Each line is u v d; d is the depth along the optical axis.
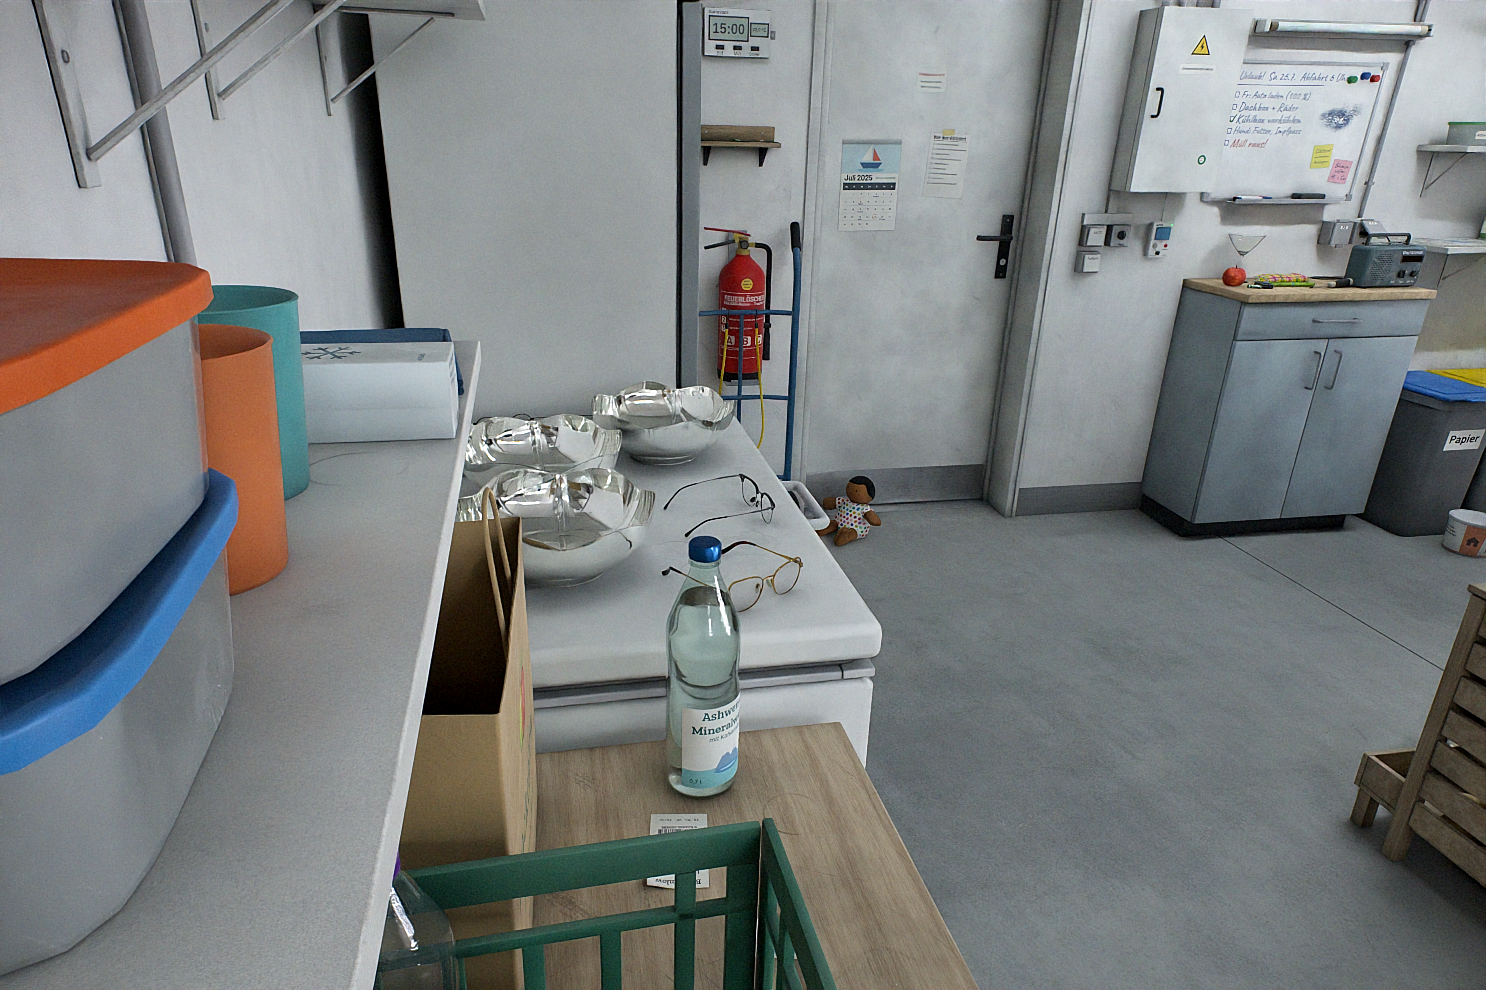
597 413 1.702
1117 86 3.177
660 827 0.960
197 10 0.897
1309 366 3.349
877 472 3.735
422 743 0.598
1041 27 3.229
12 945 0.233
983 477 3.845
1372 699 2.605
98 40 0.695
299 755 0.301
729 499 1.518
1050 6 3.210
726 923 0.655
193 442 0.363
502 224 1.772
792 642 1.133
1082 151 3.235
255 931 0.237
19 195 0.574
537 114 1.716
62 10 0.645
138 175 0.747
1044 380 3.534
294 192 1.234
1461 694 1.861
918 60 3.185
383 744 0.307
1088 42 3.097
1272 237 3.507
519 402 1.904
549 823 0.962
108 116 0.702
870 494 3.447
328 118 1.480
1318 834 2.101
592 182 1.777
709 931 0.842
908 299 3.493
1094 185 3.289
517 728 0.706
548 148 1.740
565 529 1.333
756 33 2.862
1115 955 1.776
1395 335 3.374
